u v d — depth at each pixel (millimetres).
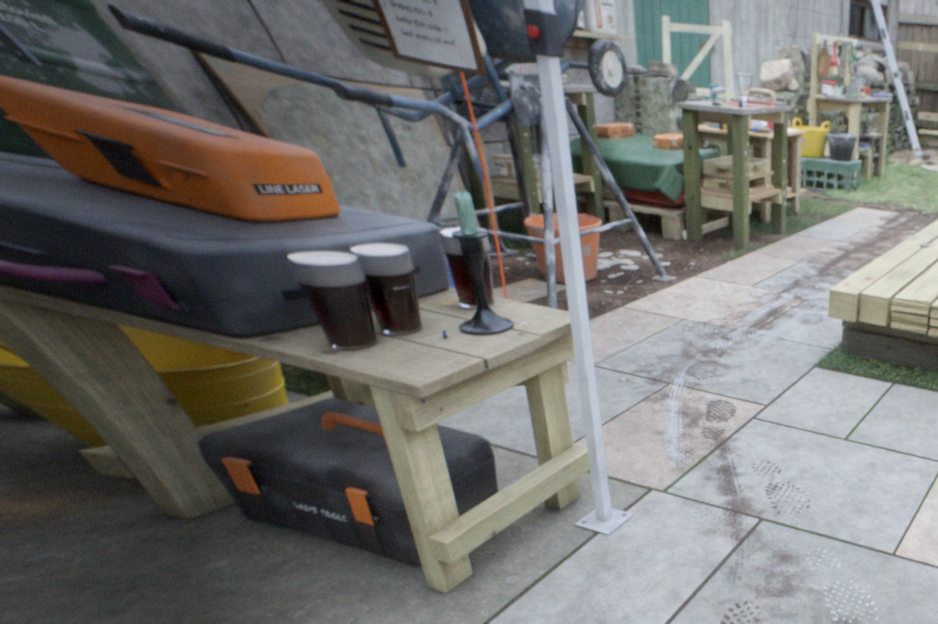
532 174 3497
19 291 1299
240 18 2817
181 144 1284
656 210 3989
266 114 2816
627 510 1691
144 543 1485
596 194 3957
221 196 1315
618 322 2796
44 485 1640
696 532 1629
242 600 1350
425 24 1231
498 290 3021
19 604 1358
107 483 1652
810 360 2600
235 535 1510
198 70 2742
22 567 1433
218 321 1220
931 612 1453
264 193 1342
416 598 1374
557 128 1225
